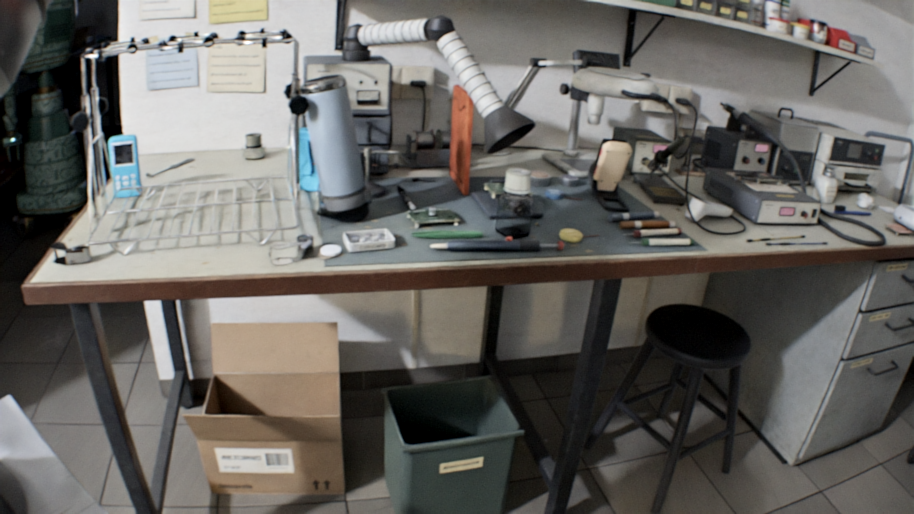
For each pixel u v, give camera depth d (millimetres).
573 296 1940
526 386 1966
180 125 1410
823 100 1882
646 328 1481
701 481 1566
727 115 1804
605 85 950
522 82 1371
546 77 1609
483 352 1863
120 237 934
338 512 1403
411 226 1062
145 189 1161
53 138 2509
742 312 1831
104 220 996
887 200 1636
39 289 758
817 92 1861
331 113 966
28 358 1761
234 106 1430
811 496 1480
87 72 4481
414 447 1235
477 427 1551
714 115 1792
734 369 1462
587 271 989
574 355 2040
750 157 1532
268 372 1595
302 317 1728
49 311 2061
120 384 1736
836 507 1426
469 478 1333
